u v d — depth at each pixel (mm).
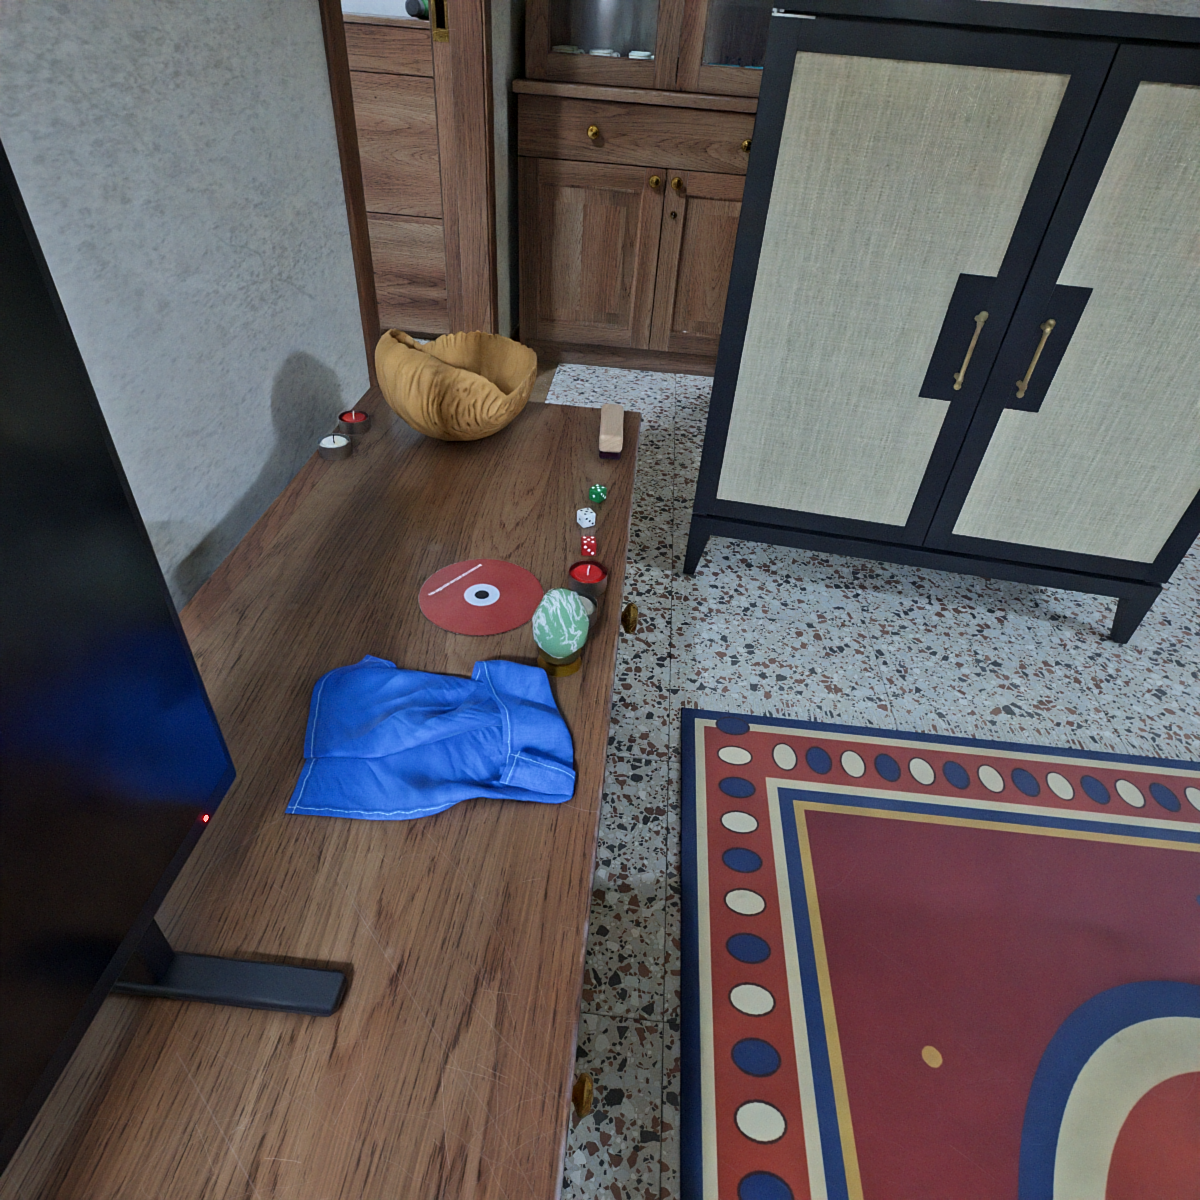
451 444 965
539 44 2025
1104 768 1258
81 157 588
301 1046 406
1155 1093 869
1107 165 1067
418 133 2210
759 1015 909
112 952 366
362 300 1169
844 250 1193
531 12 1985
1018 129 1061
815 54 1052
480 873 494
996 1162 805
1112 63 1000
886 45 1029
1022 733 1315
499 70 1942
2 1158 309
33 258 278
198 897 468
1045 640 1528
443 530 808
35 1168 358
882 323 1248
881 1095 849
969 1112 841
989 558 1482
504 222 2195
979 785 1212
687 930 988
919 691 1384
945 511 1425
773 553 1714
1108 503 1362
